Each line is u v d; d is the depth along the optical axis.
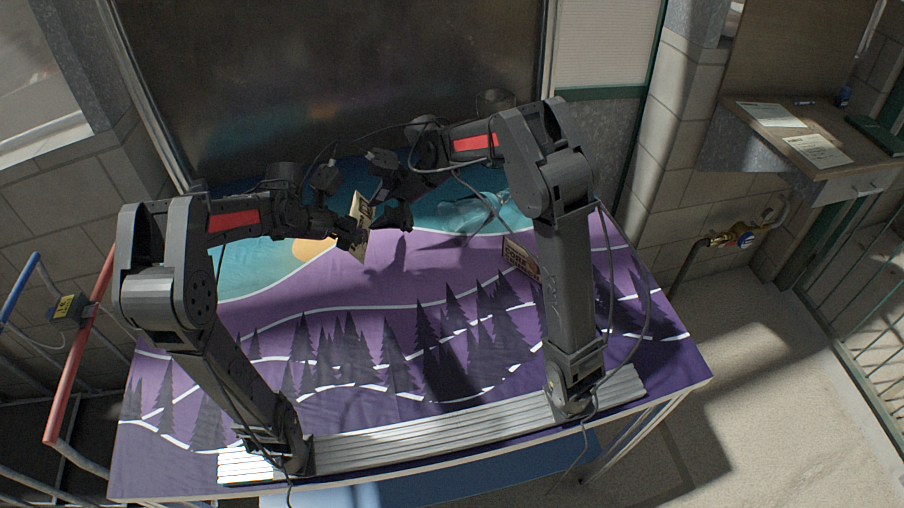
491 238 0.916
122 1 0.689
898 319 1.168
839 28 0.968
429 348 0.732
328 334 0.757
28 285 1.030
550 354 0.554
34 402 1.298
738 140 1.093
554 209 0.421
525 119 0.433
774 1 0.885
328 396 0.670
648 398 0.641
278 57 0.909
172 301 0.297
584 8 1.093
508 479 1.145
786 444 1.301
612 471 1.336
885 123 1.093
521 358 0.711
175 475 0.557
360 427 0.632
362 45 0.944
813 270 1.610
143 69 0.817
